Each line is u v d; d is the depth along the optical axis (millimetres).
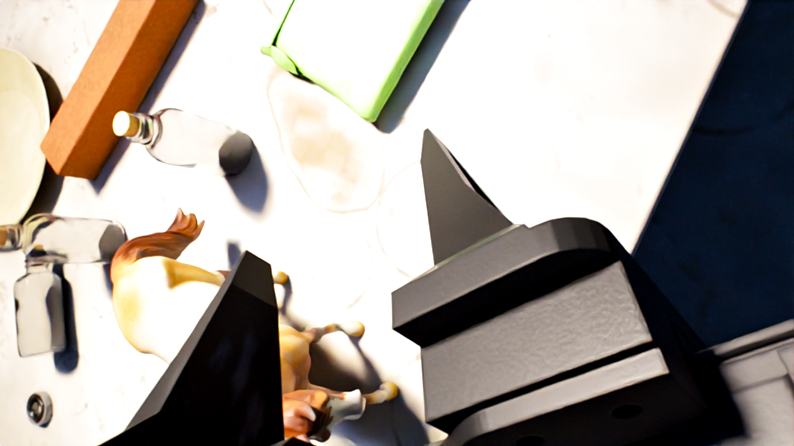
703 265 938
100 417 492
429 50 370
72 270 522
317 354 394
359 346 380
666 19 306
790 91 898
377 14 362
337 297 390
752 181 914
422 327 73
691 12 301
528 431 64
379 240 378
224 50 453
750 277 907
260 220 425
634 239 307
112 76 457
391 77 358
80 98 474
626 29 315
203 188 454
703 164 947
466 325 73
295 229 410
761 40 920
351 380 381
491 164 345
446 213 106
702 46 298
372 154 384
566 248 62
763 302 897
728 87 937
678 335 70
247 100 439
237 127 442
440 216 107
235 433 148
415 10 349
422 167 128
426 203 114
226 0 455
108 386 490
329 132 401
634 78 312
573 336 62
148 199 482
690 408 61
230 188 441
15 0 593
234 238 436
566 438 66
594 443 68
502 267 66
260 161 429
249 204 431
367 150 387
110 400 487
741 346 69
